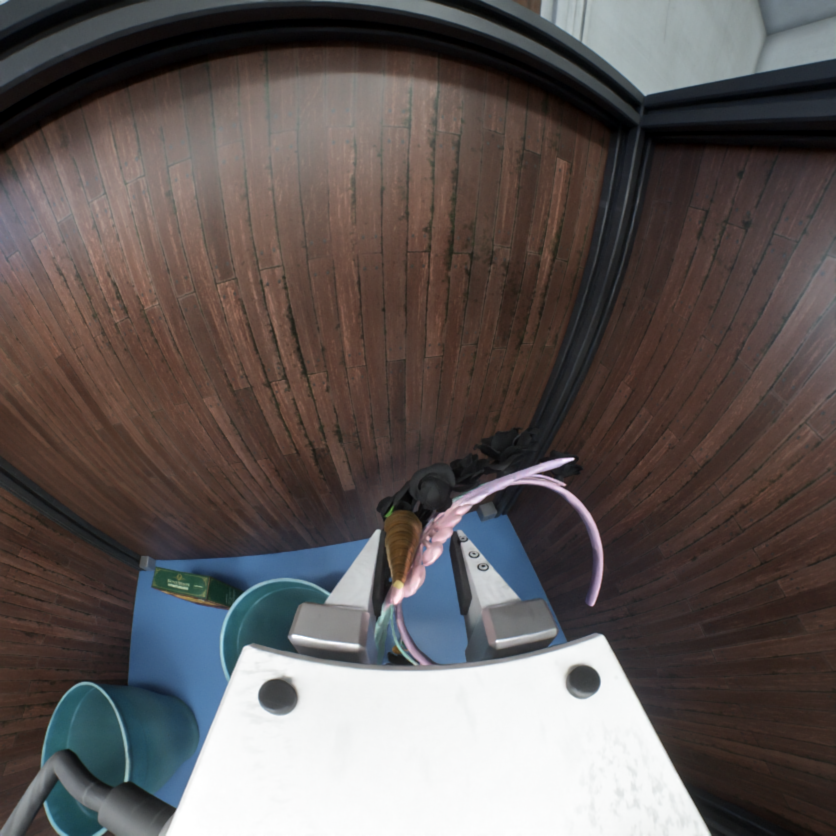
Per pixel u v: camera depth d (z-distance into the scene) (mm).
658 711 104
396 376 223
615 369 211
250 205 96
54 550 124
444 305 187
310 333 173
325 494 317
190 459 210
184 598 253
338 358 195
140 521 246
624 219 124
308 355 184
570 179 121
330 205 114
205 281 117
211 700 186
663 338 149
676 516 153
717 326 97
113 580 226
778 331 53
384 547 79
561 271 185
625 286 170
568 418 295
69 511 166
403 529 81
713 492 117
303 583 245
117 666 140
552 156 107
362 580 61
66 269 51
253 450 231
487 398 276
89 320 82
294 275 139
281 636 276
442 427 289
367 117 77
